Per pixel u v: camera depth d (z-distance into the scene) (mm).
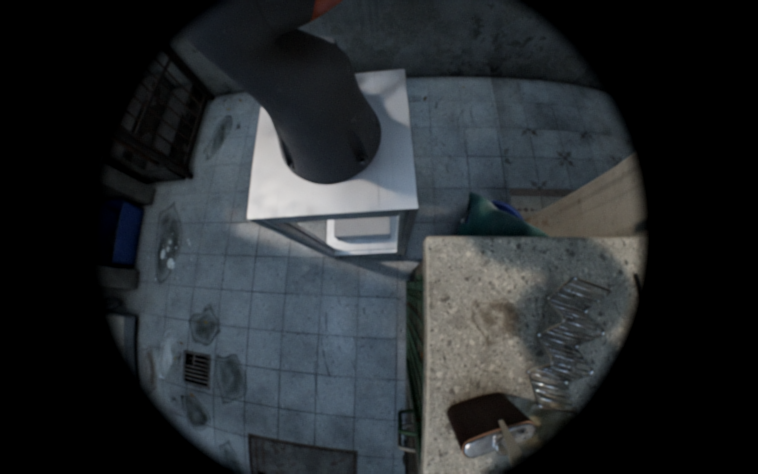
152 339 1304
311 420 1127
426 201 1328
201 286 1349
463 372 366
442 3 1040
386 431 1084
